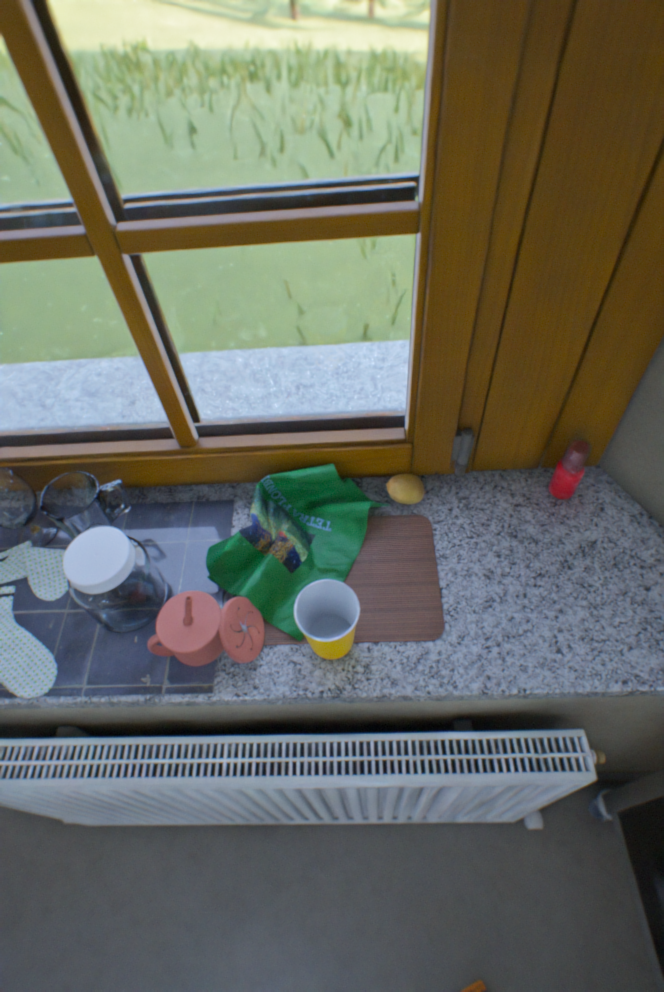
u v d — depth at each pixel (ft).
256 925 4.168
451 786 2.802
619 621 2.395
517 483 2.854
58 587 2.665
